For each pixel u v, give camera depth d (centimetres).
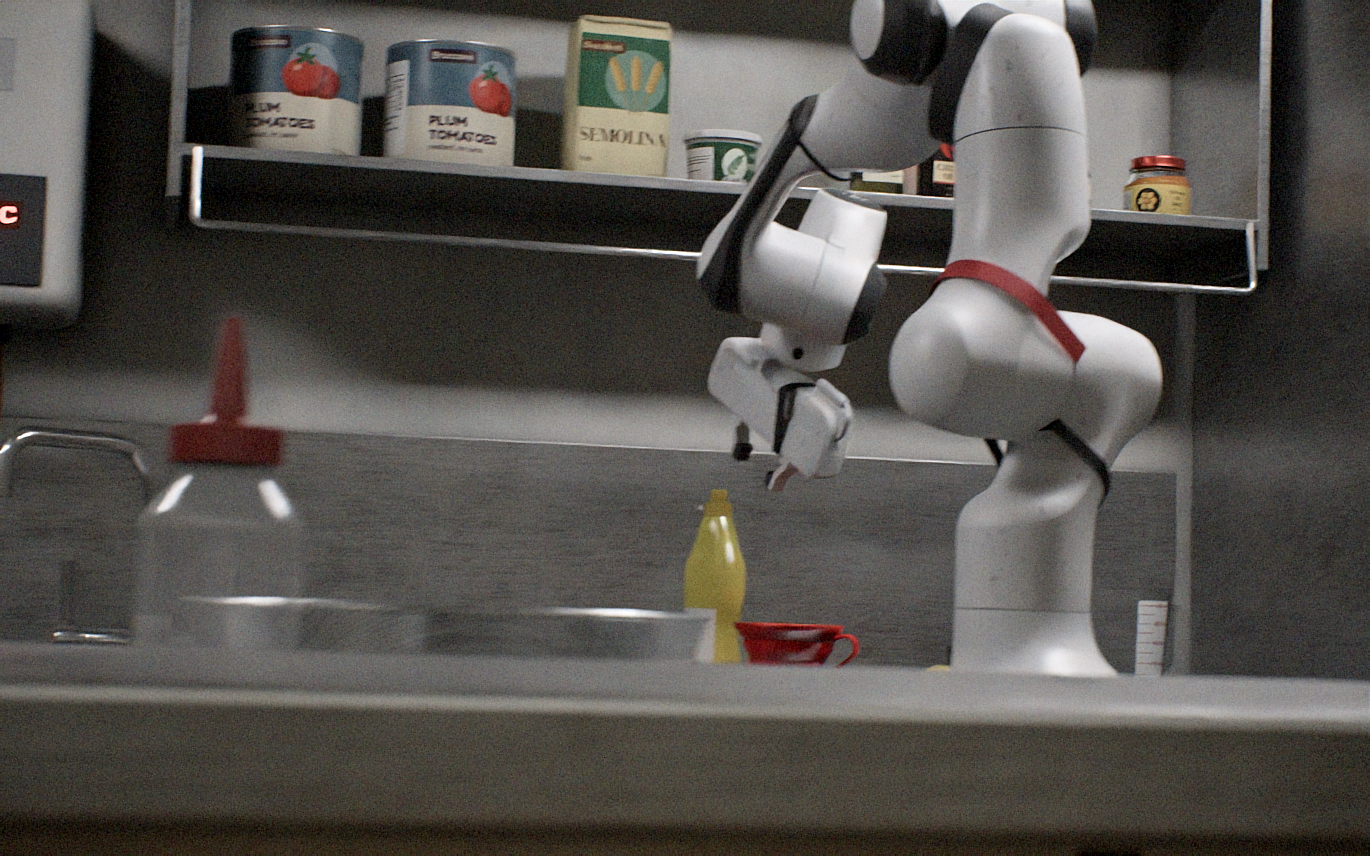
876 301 247.4
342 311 303.2
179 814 52.7
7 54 275.0
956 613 204.6
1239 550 310.3
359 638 112.0
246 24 303.2
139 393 297.3
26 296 273.9
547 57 311.1
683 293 312.7
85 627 292.7
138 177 299.1
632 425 310.0
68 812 52.2
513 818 54.2
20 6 275.7
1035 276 201.5
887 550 314.6
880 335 317.9
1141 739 57.4
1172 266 325.2
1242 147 306.1
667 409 311.1
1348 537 282.6
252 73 284.0
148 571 287.7
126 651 74.6
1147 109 328.1
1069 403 202.8
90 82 280.1
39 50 275.8
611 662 81.3
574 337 309.2
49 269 274.3
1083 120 207.8
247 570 297.2
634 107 296.0
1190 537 325.0
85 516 293.6
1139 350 208.1
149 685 52.9
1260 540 304.7
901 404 202.1
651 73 297.1
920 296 319.4
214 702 53.0
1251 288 296.9
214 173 285.0
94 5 280.4
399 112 289.1
